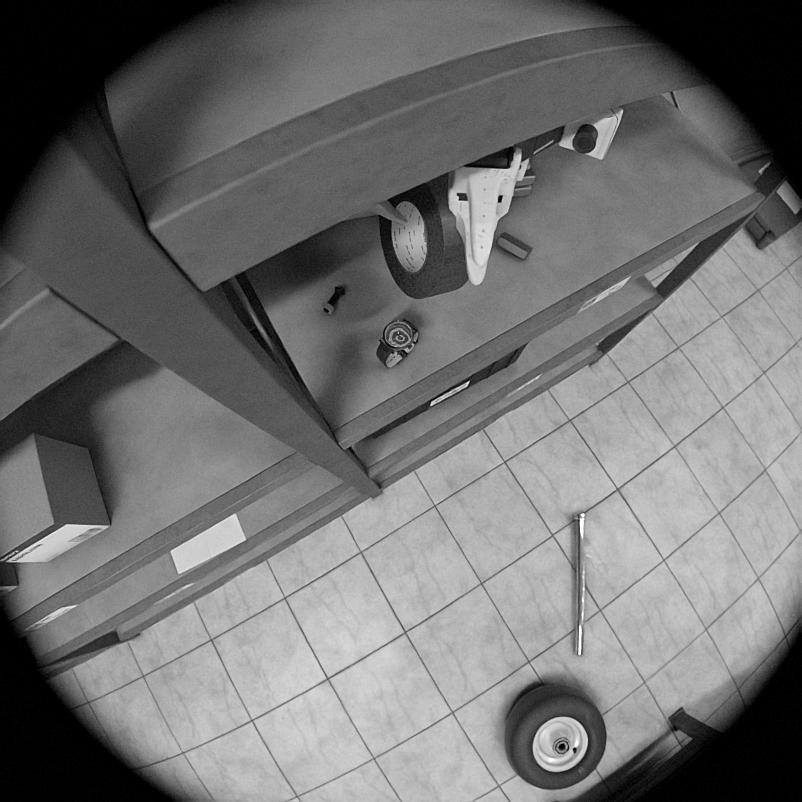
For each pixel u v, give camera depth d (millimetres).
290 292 577
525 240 599
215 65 156
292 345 553
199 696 1196
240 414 289
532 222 609
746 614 1243
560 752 1041
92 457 511
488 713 1184
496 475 1395
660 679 1197
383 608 1278
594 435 1431
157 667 1219
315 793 1112
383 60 153
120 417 526
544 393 1476
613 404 1463
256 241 164
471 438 1432
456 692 1204
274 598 1287
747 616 1241
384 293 575
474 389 955
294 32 161
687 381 1487
